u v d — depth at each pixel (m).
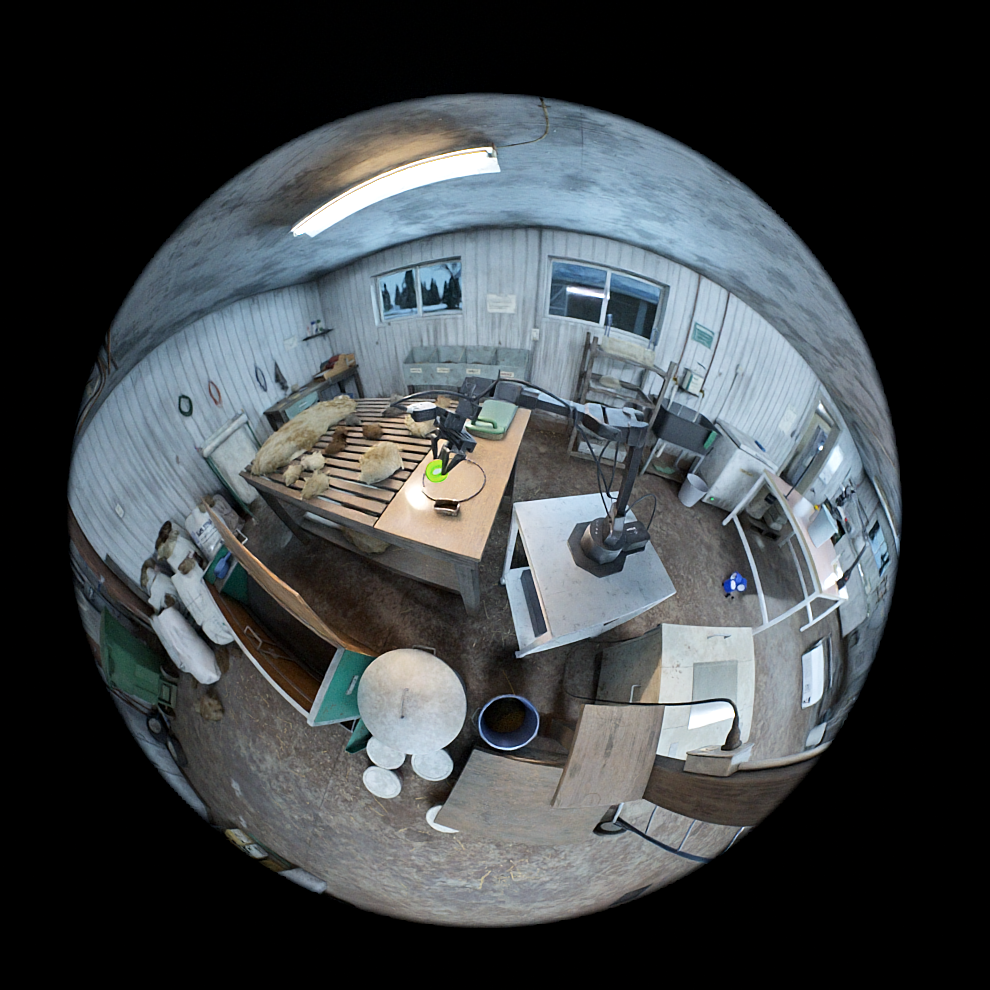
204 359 0.734
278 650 0.750
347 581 1.351
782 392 0.828
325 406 1.150
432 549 0.657
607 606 0.547
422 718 0.511
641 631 1.110
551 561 0.648
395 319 2.031
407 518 0.675
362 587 1.332
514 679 1.000
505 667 1.046
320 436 1.061
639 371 1.701
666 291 1.018
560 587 0.593
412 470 0.836
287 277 0.945
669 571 1.366
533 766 0.533
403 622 1.201
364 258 1.321
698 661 0.468
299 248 0.547
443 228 0.973
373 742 0.649
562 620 0.531
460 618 1.232
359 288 1.640
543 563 0.644
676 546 1.507
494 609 1.270
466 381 0.413
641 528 0.655
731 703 0.134
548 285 1.444
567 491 1.916
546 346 1.867
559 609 0.552
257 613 0.972
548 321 1.660
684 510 1.773
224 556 0.822
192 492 1.051
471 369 2.045
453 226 0.949
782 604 0.884
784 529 1.510
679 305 1.022
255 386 1.507
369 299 1.760
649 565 0.621
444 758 0.637
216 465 1.122
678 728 0.331
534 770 0.521
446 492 0.747
